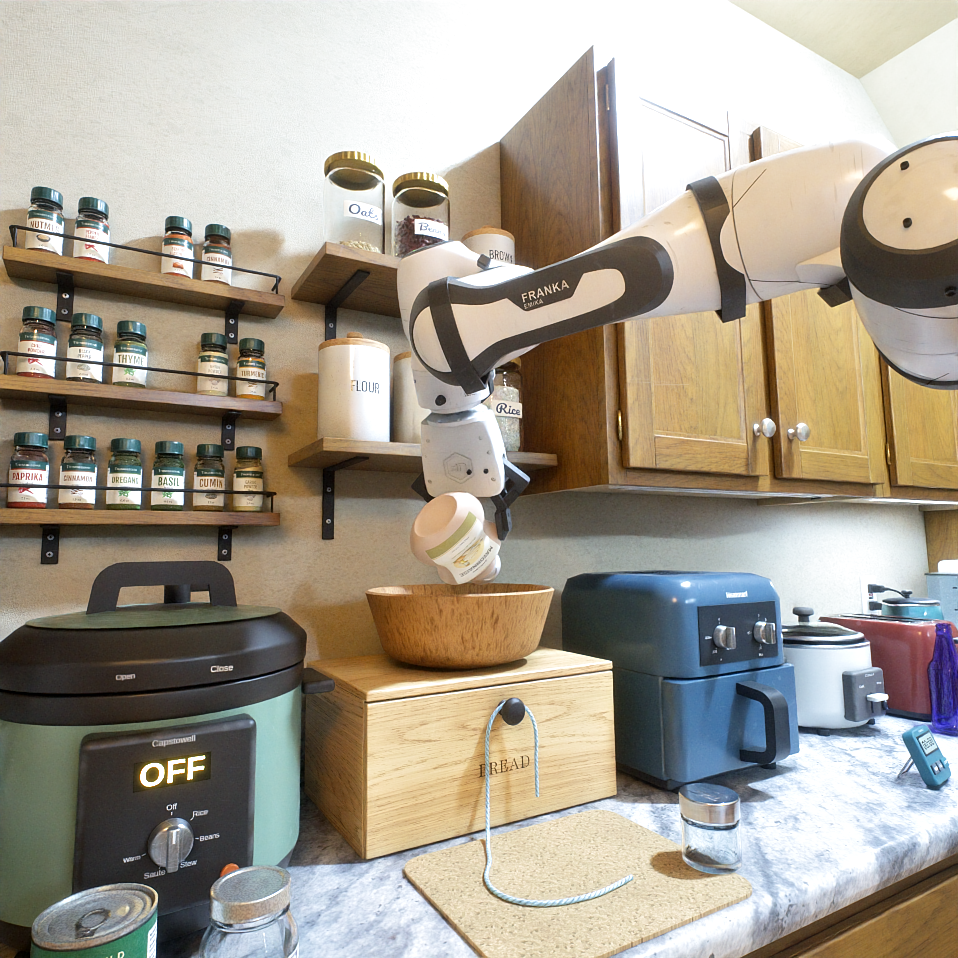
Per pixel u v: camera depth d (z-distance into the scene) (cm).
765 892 67.3
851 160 46.2
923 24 194.1
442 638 85.1
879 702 123.9
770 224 48.9
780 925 65.4
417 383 76.2
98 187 99.4
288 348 111.4
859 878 72.4
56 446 93.1
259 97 113.5
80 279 93.4
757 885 68.8
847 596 183.2
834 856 75.0
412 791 78.5
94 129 99.9
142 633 60.8
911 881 81.4
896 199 37.5
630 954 57.4
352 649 111.4
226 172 109.3
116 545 95.5
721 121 124.4
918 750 96.3
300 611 107.7
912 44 201.9
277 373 110.0
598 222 108.9
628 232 53.5
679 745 91.7
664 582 97.8
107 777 55.1
